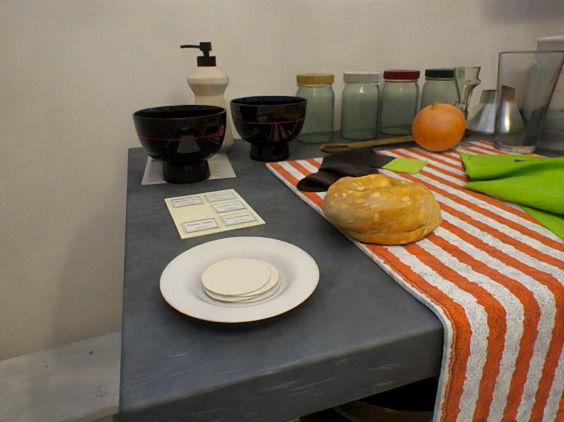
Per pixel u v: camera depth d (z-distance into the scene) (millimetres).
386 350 251
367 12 791
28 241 733
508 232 375
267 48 753
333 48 793
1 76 637
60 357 743
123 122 716
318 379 241
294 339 249
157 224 414
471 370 273
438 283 297
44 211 725
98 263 789
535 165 467
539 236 366
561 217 399
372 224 338
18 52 633
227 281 292
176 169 526
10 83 643
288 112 579
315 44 779
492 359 277
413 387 760
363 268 327
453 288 289
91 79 677
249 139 607
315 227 401
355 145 700
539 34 941
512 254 336
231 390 222
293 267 306
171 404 212
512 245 351
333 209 358
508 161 545
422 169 564
